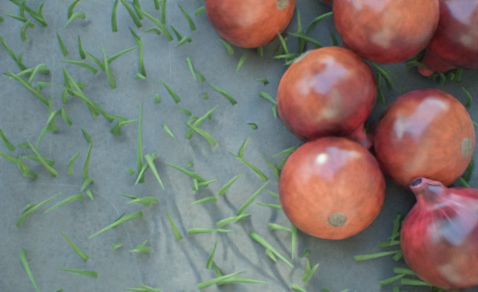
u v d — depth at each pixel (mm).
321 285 472
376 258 477
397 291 460
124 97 510
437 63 490
